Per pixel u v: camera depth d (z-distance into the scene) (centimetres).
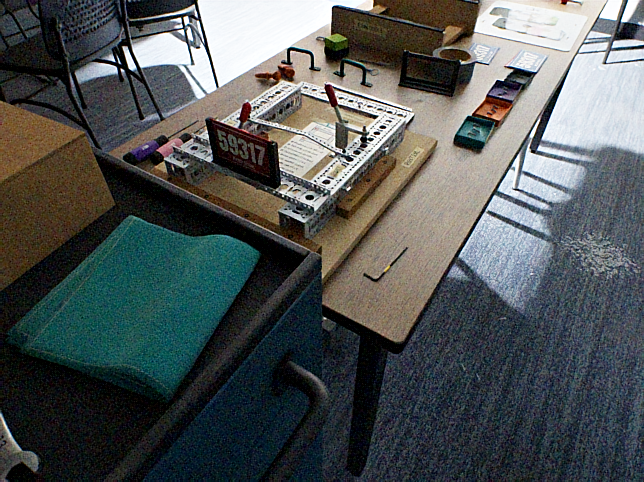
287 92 91.3
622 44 305.5
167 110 243.6
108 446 34.2
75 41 173.8
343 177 72.0
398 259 68.8
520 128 94.7
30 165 42.7
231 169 72.3
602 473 116.3
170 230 49.5
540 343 143.1
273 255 48.0
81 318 41.0
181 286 40.9
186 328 38.1
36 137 45.8
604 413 127.3
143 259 46.1
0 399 36.8
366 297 63.7
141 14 208.1
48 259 47.5
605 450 120.3
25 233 44.6
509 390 132.1
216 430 40.0
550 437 122.6
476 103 102.0
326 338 136.6
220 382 36.9
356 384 81.2
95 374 37.8
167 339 36.9
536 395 131.0
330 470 116.7
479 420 125.8
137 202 53.9
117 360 36.5
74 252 48.2
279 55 119.6
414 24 112.3
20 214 43.5
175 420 33.5
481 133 92.6
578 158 213.2
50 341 39.3
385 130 81.4
